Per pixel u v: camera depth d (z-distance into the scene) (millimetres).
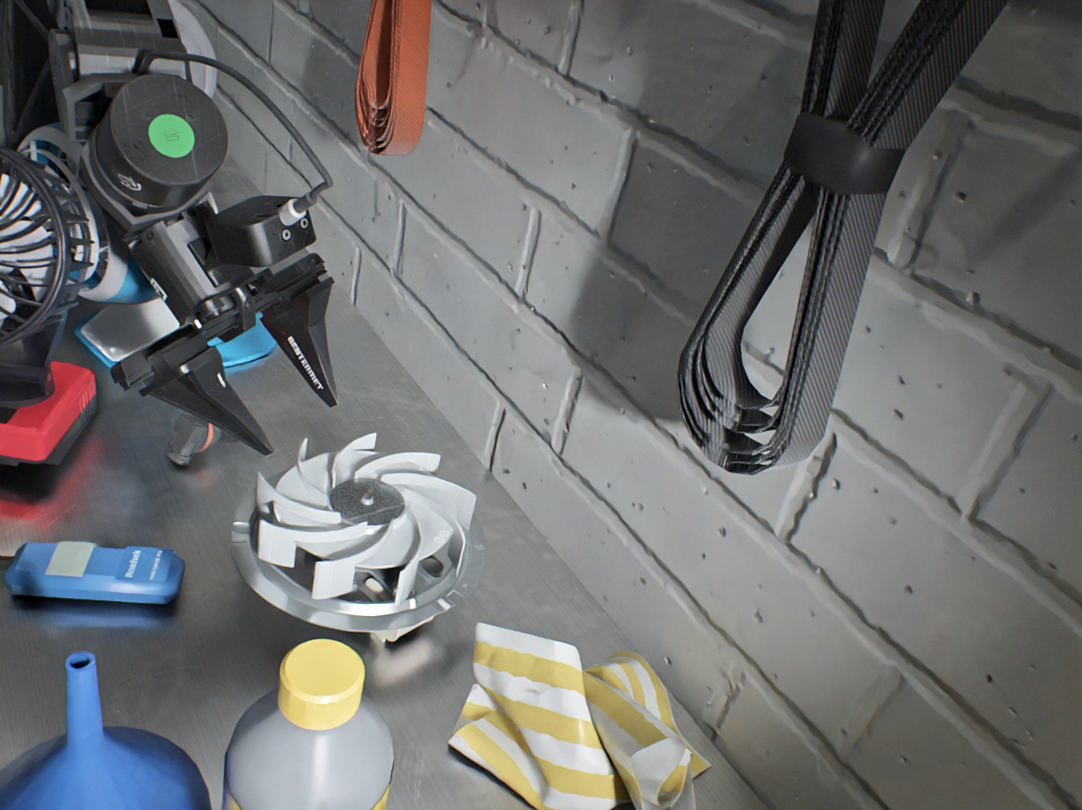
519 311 761
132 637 595
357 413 859
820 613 538
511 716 566
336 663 390
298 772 385
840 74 410
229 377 863
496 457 824
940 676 477
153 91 504
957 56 378
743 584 587
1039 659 432
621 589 695
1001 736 453
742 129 539
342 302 1033
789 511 547
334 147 1030
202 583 646
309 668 385
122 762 459
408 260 916
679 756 509
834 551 524
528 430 774
